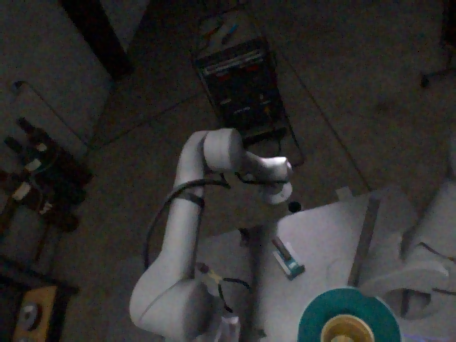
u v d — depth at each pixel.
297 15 3.563
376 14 2.911
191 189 0.303
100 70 3.943
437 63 2.058
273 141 2.136
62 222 2.182
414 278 0.268
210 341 0.287
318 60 2.660
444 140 1.598
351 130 1.930
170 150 2.538
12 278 1.728
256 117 1.919
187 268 0.280
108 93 4.000
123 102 3.632
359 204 0.674
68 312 1.755
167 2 7.109
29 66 2.483
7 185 1.767
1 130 1.997
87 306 1.739
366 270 0.338
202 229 1.830
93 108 3.483
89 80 3.566
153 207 2.129
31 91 2.443
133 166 2.581
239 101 1.805
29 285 1.849
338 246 0.626
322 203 1.643
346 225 0.652
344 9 3.245
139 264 0.791
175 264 0.274
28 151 2.007
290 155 1.981
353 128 1.935
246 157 0.464
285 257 0.575
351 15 3.078
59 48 3.056
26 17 2.551
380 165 1.663
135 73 4.200
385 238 0.345
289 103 2.373
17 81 2.186
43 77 2.662
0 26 2.151
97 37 3.810
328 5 3.475
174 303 0.246
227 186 0.360
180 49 4.185
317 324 0.508
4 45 2.184
